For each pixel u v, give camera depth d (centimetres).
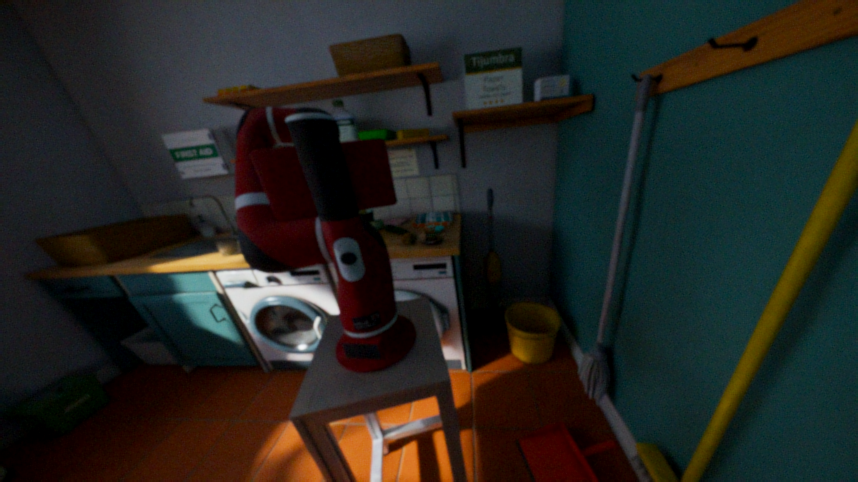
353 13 127.2
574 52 112.9
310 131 42.4
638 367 86.8
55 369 142.5
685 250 63.4
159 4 132.9
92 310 155.9
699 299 60.7
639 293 82.8
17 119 137.4
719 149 52.8
